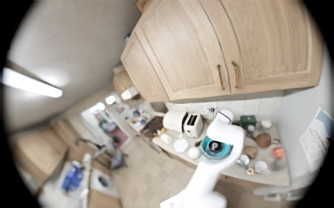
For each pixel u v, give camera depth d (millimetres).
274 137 286
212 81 375
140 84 836
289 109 196
